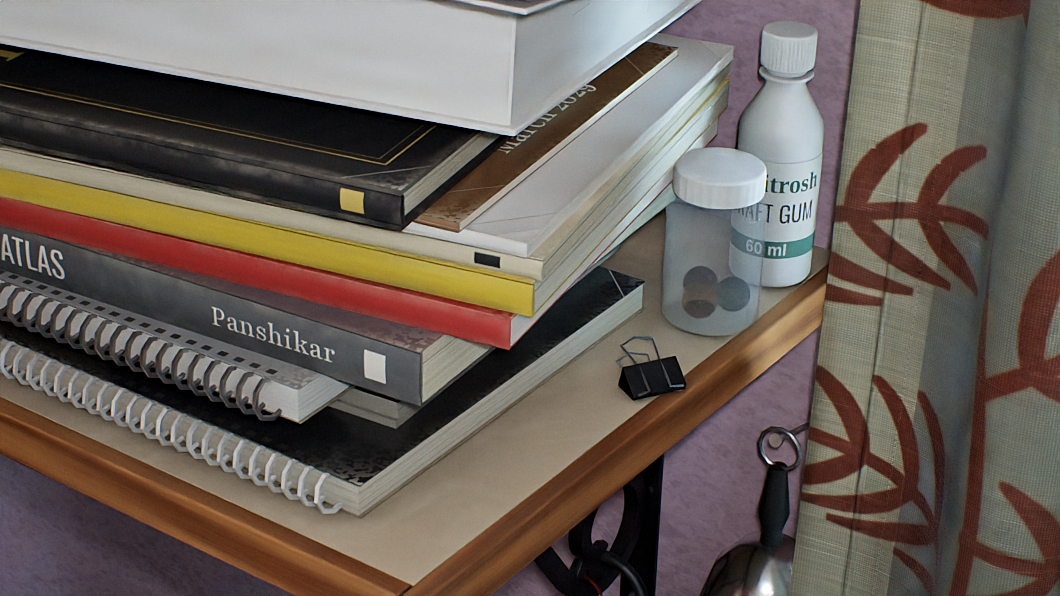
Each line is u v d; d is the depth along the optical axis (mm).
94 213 769
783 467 948
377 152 712
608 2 770
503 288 704
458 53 690
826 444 877
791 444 992
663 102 814
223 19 721
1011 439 755
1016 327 733
